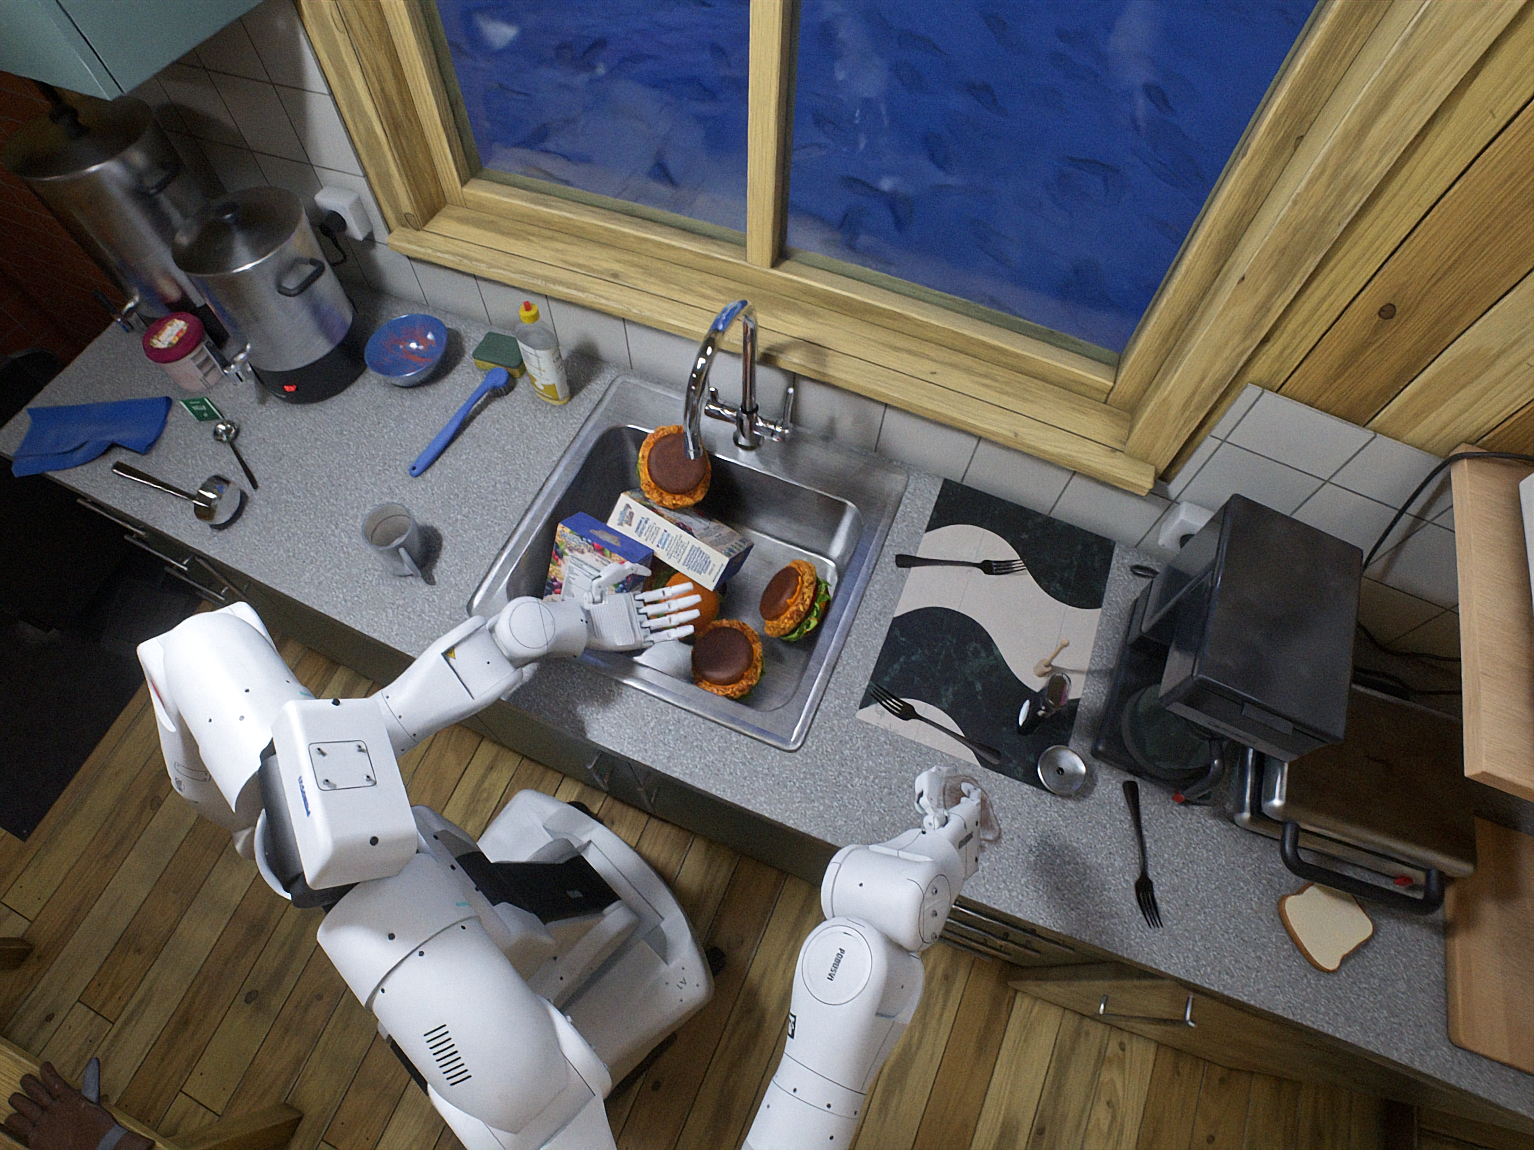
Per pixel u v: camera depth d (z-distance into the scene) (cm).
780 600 124.8
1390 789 93.8
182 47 82.7
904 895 64.1
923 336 117.0
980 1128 159.7
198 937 172.7
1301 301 78.8
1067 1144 158.0
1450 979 92.8
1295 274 75.9
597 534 121.1
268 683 60.0
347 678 205.2
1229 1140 158.0
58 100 135.4
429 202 127.4
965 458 123.3
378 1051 163.5
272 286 111.9
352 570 119.0
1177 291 92.5
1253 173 76.6
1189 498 109.6
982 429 111.2
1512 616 72.1
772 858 161.9
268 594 151.0
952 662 114.2
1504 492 79.6
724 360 126.7
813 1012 61.7
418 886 53.3
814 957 64.2
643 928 151.7
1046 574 121.2
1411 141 61.4
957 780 106.2
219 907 176.2
